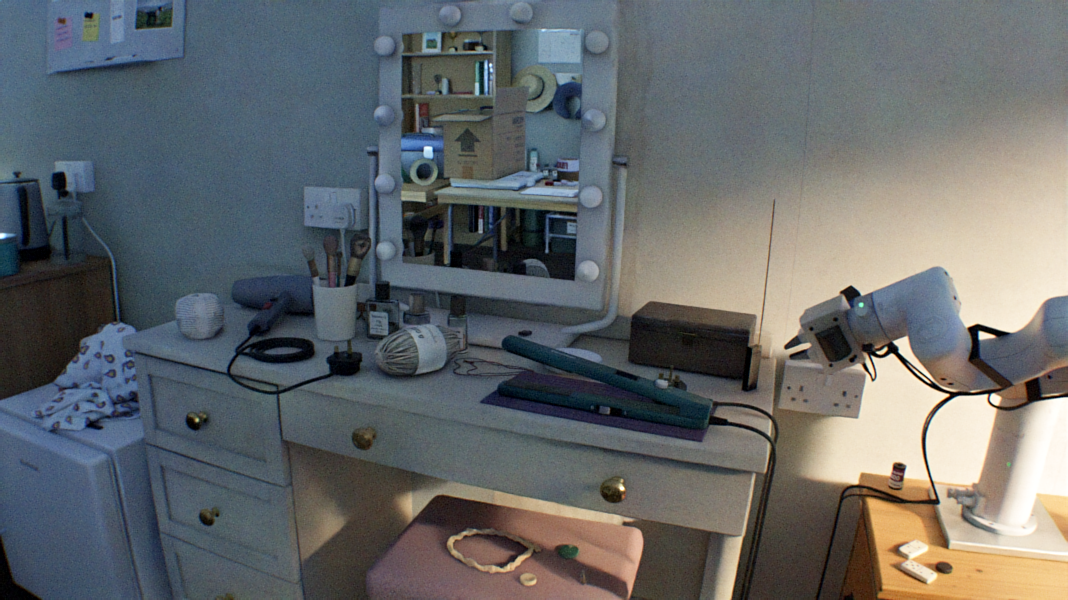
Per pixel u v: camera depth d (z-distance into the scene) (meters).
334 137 1.444
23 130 1.809
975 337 0.795
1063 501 1.039
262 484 1.109
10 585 1.451
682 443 0.844
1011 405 0.926
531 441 0.923
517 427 0.909
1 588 1.433
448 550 1.104
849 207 1.145
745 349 1.069
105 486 1.196
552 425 0.893
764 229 1.202
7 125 1.835
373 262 1.338
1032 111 1.007
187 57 1.538
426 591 1.006
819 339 0.929
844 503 1.248
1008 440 0.918
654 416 0.889
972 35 1.015
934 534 0.960
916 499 1.072
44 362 1.549
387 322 1.172
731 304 1.248
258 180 1.533
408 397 0.957
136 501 1.273
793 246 1.191
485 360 1.127
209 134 1.557
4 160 1.869
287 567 1.133
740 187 1.201
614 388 1.019
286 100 1.466
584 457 0.903
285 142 1.488
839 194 1.147
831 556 1.276
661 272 1.278
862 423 1.209
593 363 0.928
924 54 1.050
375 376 1.030
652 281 1.287
